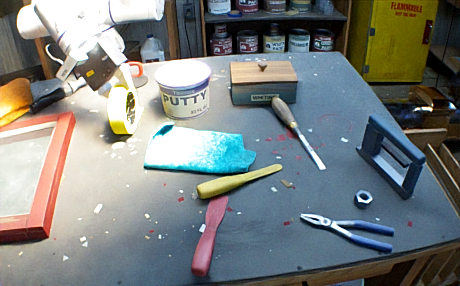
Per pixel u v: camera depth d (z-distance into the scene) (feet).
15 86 3.334
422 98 5.779
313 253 1.914
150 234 2.056
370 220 2.052
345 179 2.312
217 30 8.350
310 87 3.174
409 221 2.016
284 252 1.931
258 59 3.612
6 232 1.959
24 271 1.858
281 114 2.736
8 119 2.988
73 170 2.487
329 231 2.015
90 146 2.679
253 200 2.218
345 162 2.432
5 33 8.172
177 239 2.026
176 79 2.699
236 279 1.830
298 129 2.630
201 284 1.822
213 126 2.782
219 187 2.200
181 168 2.406
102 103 3.130
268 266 1.872
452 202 3.658
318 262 1.869
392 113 5.697
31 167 2.537
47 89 3.437
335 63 3.538
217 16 7.940
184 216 2.147
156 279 1.837
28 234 1.998
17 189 2.365
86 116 2.992
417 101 5.890
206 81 2.729
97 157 2.579
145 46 7.664
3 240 2.005
